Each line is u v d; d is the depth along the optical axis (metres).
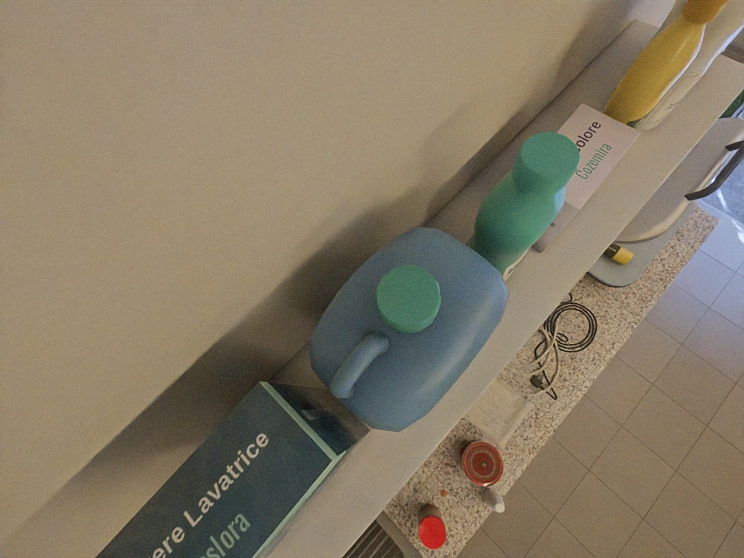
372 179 0.344
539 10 0.366
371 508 0.437
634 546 1.799
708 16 0.360
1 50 0.113
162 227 0.202
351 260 0.441
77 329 0.206
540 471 1.953
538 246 0.520
